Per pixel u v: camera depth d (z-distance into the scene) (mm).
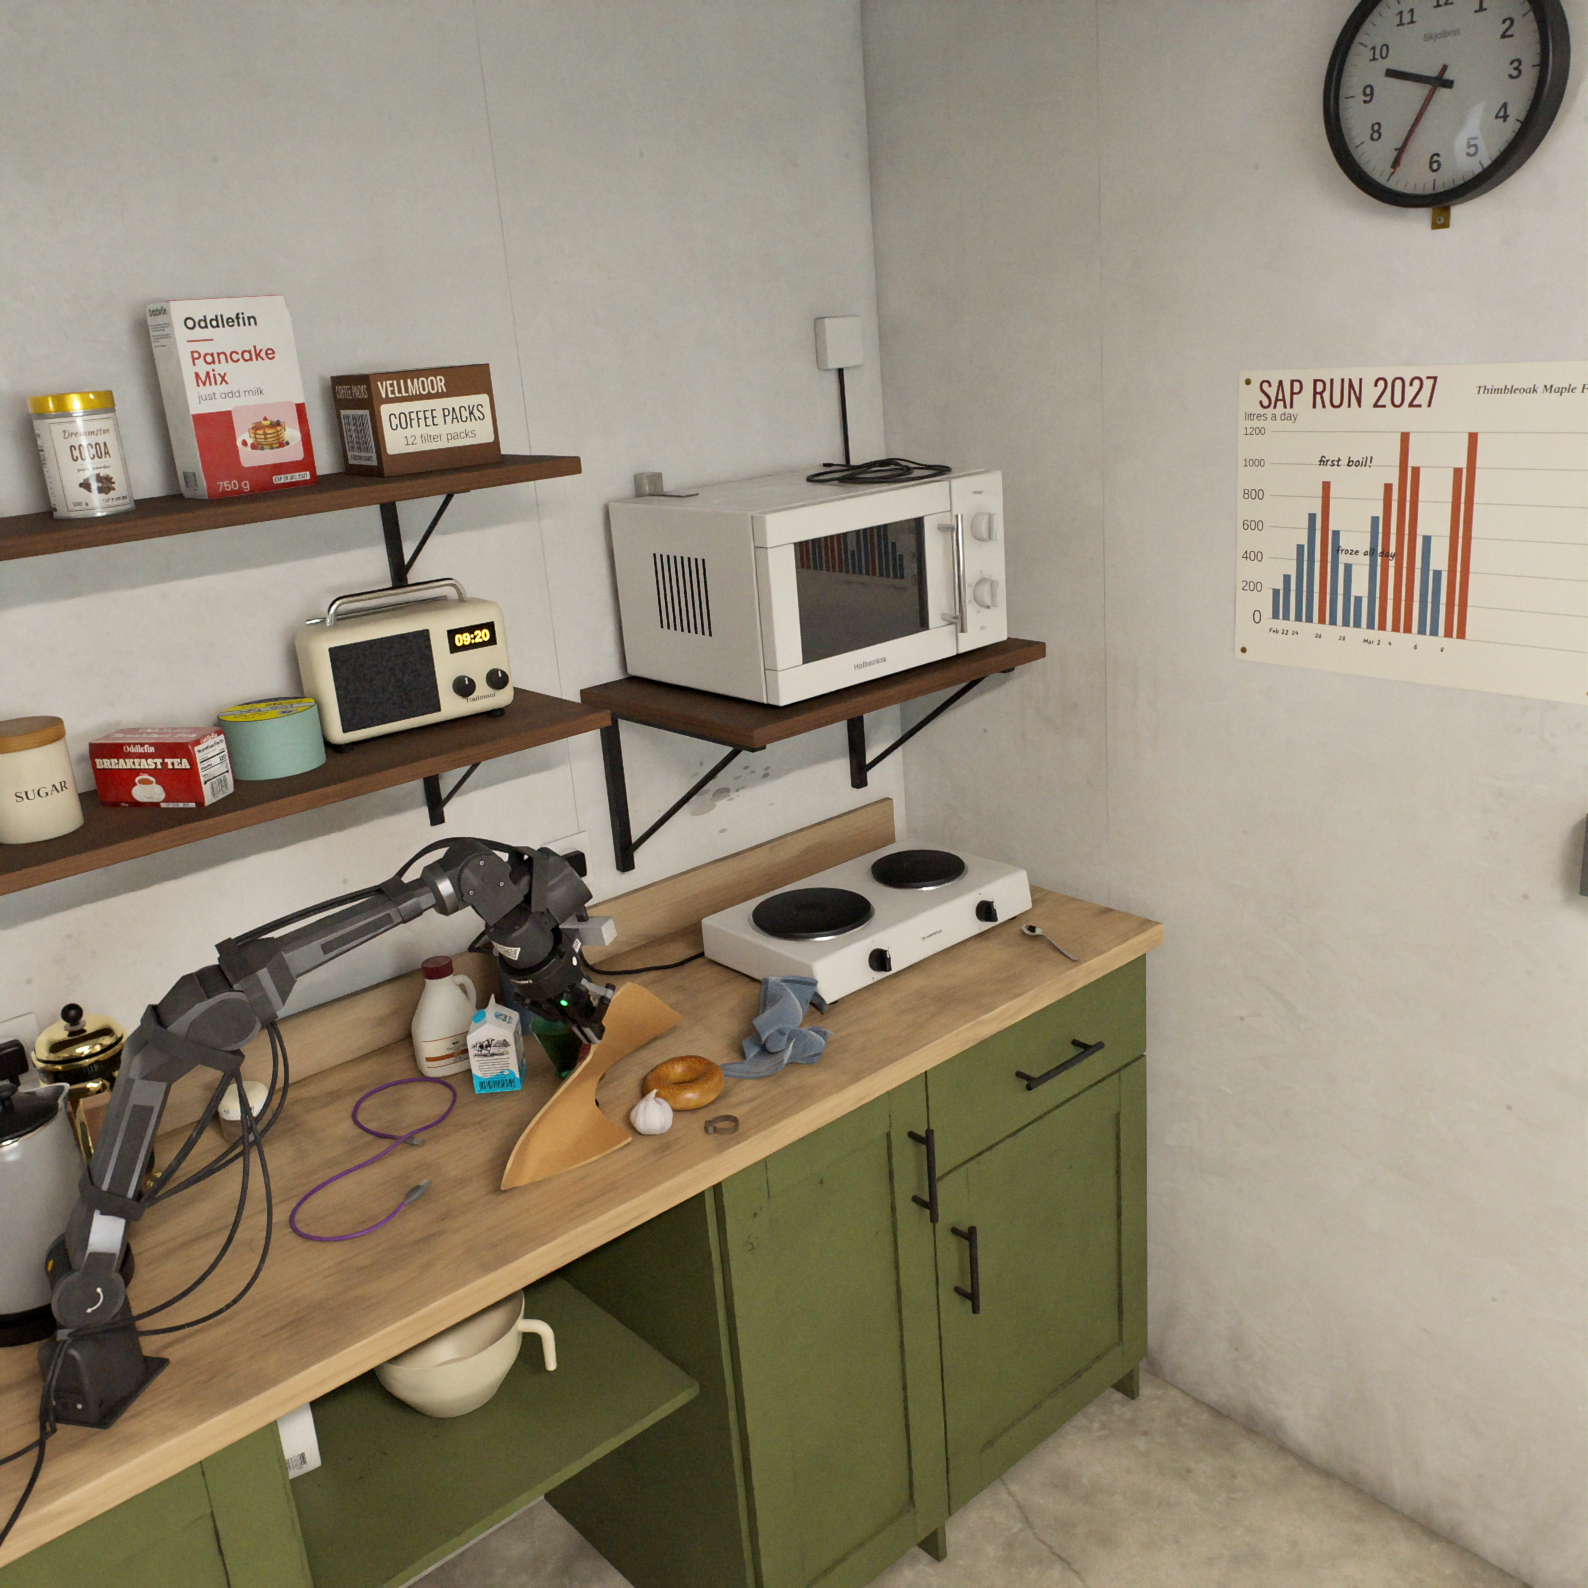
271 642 1902
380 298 1915
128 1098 1367
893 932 2172
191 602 1827
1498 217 1717
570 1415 1906
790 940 2155
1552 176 1663
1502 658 1842
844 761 2622
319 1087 1997
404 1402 1954
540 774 2207
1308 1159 2263
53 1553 1328
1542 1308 2032
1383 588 1936
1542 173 1670
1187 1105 2418
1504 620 1829
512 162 2002
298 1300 1550
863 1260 2011
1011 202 2222
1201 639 2168
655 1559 2194
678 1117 1848
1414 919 2026
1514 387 1750
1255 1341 2438
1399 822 2006
